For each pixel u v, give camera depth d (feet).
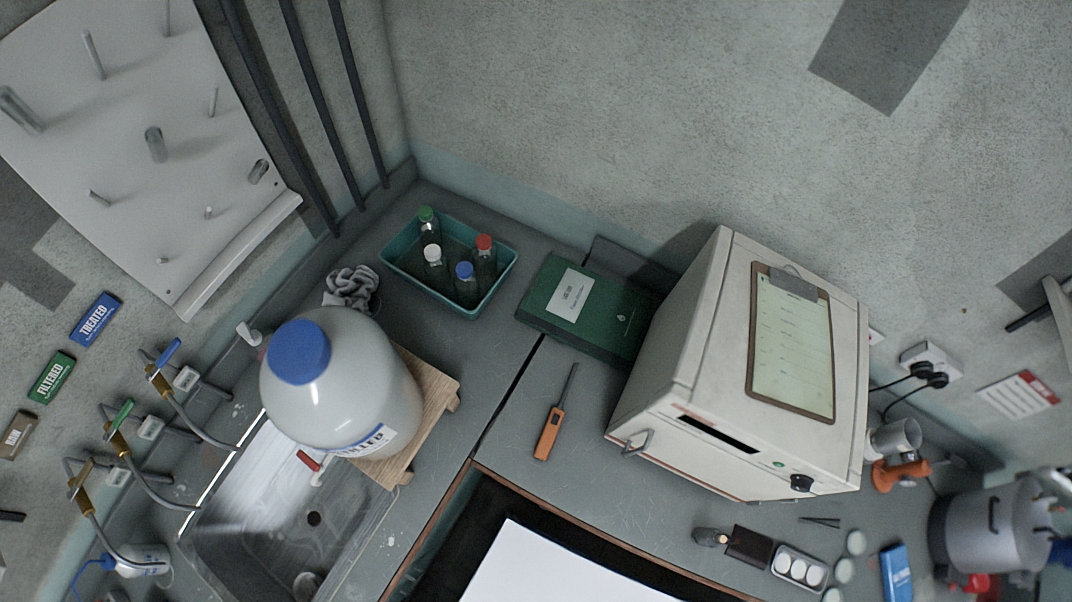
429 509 2.162
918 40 0.913
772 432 1.362
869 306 1.997
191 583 1.669
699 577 1.959
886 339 2.073
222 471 2.117
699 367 1.521
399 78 2.717
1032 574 0.920
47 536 1.094
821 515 2.125
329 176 2.639
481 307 2.785
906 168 1.310
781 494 1.666
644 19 1.569
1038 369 1.275
